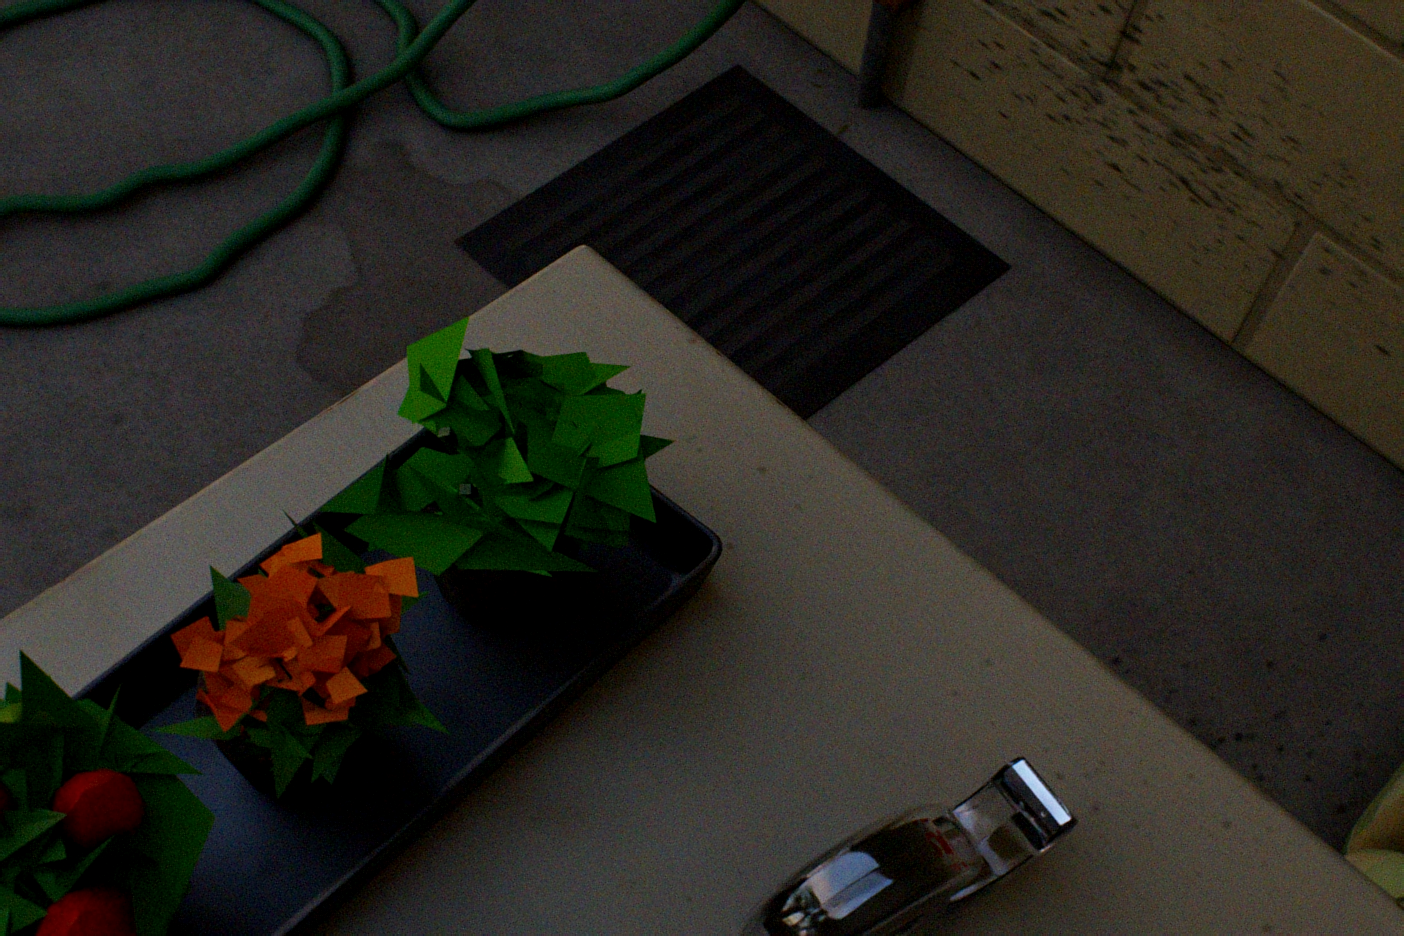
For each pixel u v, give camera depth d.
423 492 0.523
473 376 0.540
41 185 1.658
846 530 0.624
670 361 0.655
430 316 1.611
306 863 0.549
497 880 0.554
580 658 0.589
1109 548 1.533
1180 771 0.586
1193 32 1.430
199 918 0.538
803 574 0.614
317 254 1.638
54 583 1.457
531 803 0.567
